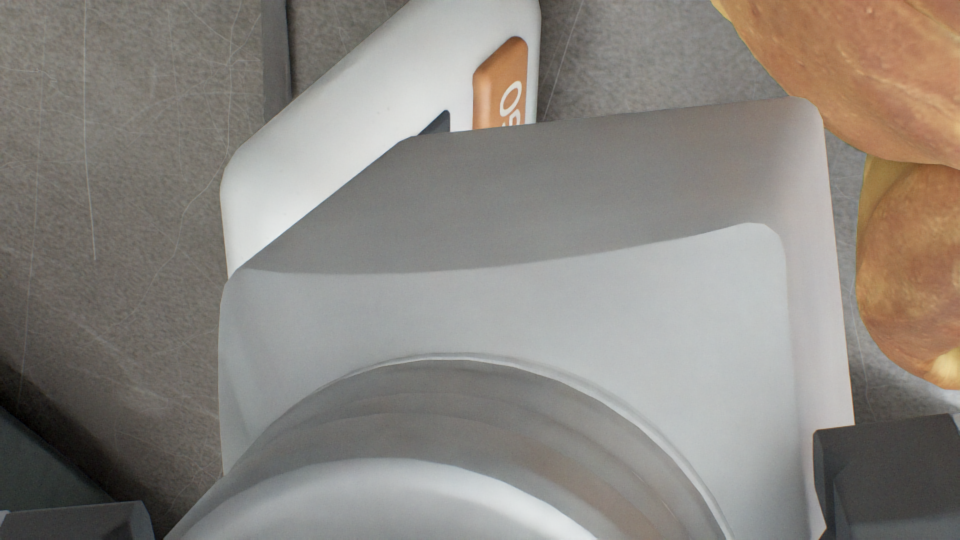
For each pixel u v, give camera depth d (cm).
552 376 13.8
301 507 12.4
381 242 16.4
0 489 45.1
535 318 14.6
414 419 12.7
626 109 35.0
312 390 15.0
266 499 12.4
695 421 14.5
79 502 46.4
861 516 13.3
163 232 42.3
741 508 14.5
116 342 45.7
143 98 39.6
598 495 12.4
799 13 26.1
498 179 18.3
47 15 39.0
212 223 41.4
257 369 15.6
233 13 37.0
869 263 29.7
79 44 39.2
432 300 14.9
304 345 15.3
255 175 29.6
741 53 33.2
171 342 44.9
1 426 45.9
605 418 13.5
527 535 12.1
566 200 17.0
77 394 47.8
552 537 12.1
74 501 46.3
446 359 13.9
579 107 35.4
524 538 12.1
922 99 25.9
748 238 15.2
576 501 12.2
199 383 45.6
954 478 13.6
